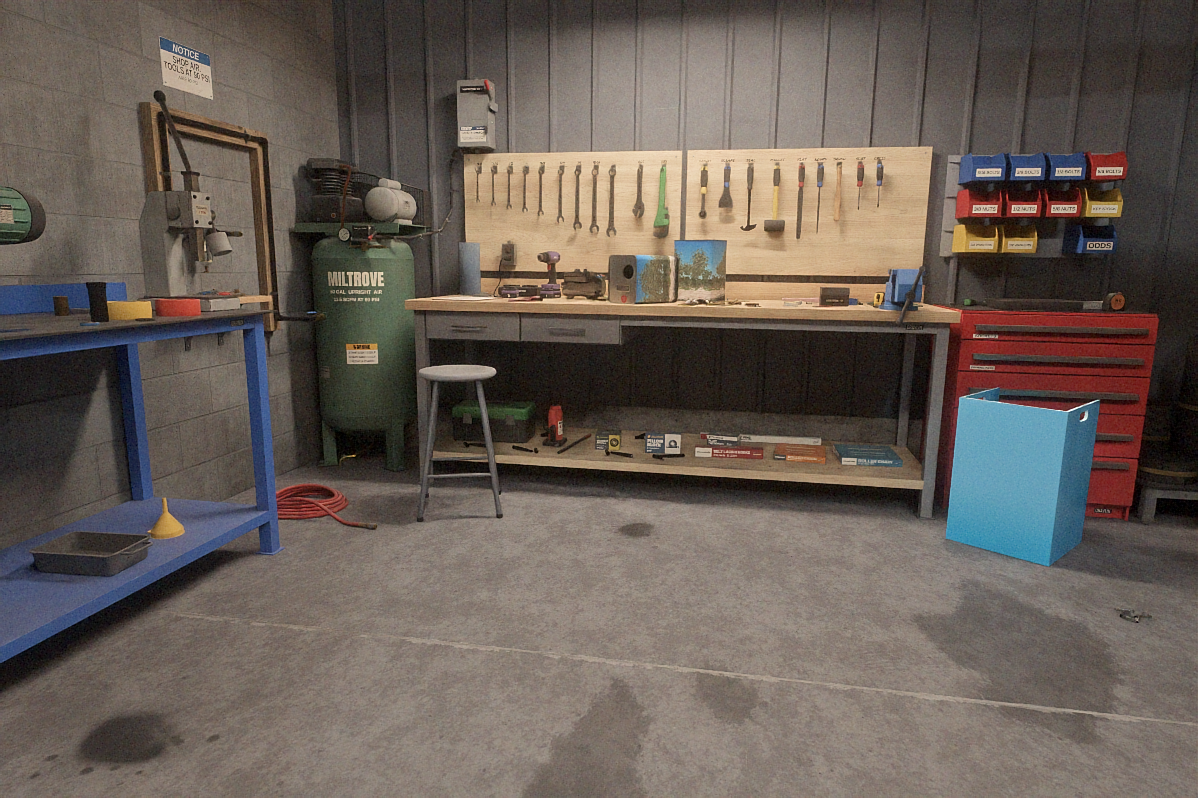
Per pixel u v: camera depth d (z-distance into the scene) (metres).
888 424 3.905
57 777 1.581
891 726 1.788
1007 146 3.585
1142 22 3.380
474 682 1.955
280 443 3.796
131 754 1.655
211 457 3.309
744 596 2.481
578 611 2.360
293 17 3.742
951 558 2.826
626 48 3.827
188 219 2.552
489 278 4.143
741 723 1.793
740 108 3.777
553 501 3.443
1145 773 1.632
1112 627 2.296
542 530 3.070
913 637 2.219
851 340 3.863
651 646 2.149
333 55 4.106
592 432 4.084
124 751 1.665
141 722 1.770
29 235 2.087
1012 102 3.547
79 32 2.577
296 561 2.725
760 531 3.088
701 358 4.041
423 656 2.080
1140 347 3.112
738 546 2.921
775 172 3.718
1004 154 3.473
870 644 2.175
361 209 3.940
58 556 2.169
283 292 3.764
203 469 3.264
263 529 2.776
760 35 3.699
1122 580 2.645
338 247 3.654
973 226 3.639
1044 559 2.760
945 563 2.778
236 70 3.354
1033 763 1.660
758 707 1.859
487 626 2.256
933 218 3.702
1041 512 2.749
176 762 1.632
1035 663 2.080
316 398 4.094
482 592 2.488
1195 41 3.356
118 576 2.174
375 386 3.786
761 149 3.757
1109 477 3.225
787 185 3.764
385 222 3.755
